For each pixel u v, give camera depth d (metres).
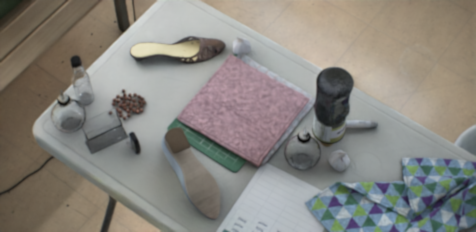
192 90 2.256
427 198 2.042
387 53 3.261
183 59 2.303
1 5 2.995
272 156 2.145
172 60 2.310
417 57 3.250
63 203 2.911
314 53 3.261
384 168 2.125
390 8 3.384
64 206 2.904
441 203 2.065
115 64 2.304
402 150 2.153
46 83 3.188
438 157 2.141
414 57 3.250
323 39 3.298
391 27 3.331
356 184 2.080
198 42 2.336
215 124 2.174
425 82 3.186
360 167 2.127
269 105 2.205
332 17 3.358
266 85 2.240
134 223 2.870
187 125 2.185
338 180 2.107
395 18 3.356
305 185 2.098
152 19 2.389
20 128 3.078
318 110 2.018
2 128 3.079
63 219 2.877
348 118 2.206
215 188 2.049
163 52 2.297
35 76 3.206
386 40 3.295
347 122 2.168
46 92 3.166
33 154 3.018
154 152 2.152
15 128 3.078
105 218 2.604
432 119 3.095
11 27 3.027
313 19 3.353
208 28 2.371
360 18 3.356
